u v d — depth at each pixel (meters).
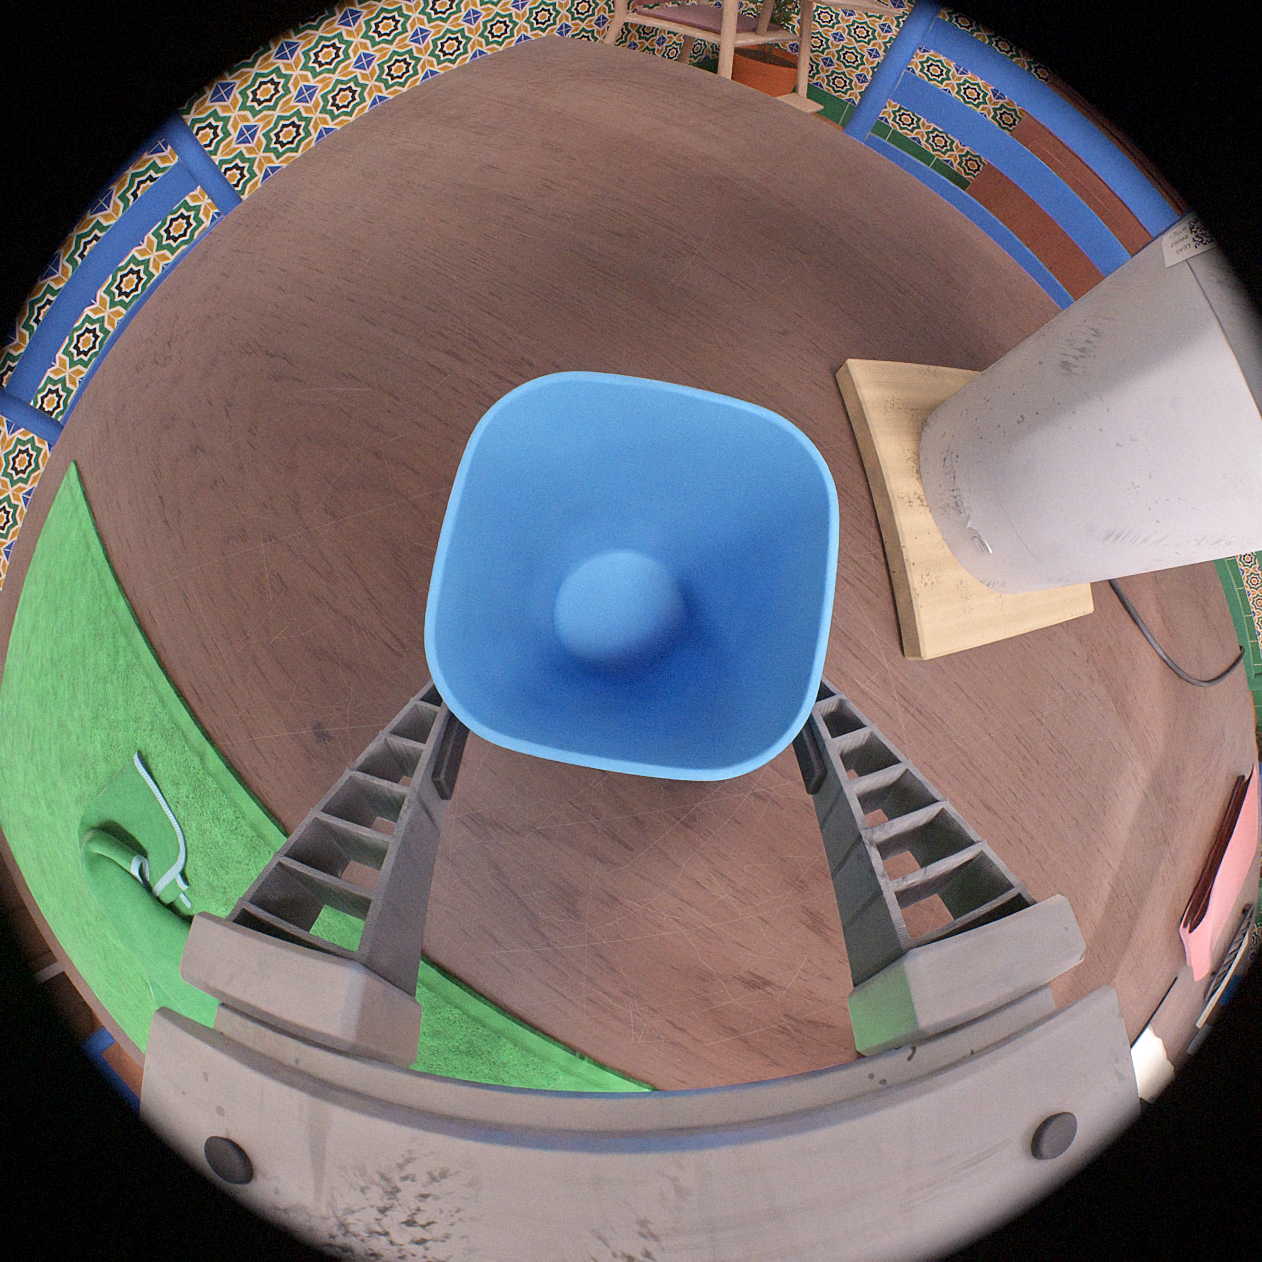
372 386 0.174
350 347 0.174
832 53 0.747
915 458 0.171
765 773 0.175
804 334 0.187
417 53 0.431
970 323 0.196
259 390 0.170
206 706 0.161
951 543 0.166
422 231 0.179
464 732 0.087
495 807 0.168
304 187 0.177
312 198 0.177
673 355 0.182
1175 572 0.202
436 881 0.165
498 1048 0.157
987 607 0.169
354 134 0.182
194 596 0.163
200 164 0.180
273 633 0.166
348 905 0.057
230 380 0.169
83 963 0.127
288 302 0.173
